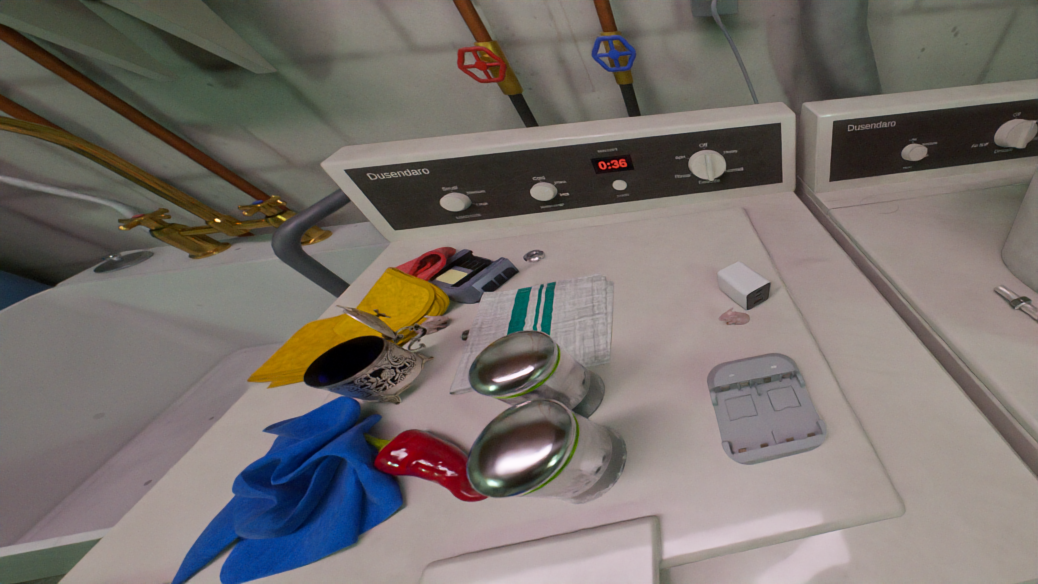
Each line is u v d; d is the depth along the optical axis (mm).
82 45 394
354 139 601
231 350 760
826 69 564
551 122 636
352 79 531
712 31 561
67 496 542
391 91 552
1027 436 282
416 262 395
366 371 272
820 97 687
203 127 548
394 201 510
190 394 686
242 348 770
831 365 328
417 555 218
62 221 630
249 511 226
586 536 211
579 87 595
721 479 243
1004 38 654
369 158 475
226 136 564
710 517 225
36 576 451
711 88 636
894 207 547
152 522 253
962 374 339
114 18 436
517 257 473
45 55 438
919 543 219
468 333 355
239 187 608
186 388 689
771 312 366
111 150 552
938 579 206
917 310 386
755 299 358
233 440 300
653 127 512
